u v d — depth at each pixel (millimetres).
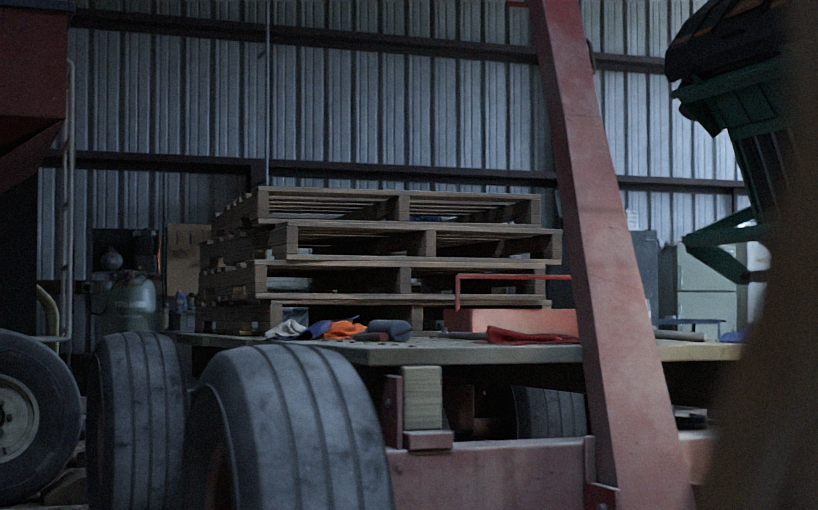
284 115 12762
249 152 12607
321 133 12892
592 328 2771
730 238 8536
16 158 6050
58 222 11923
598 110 3006
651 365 2771
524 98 13760
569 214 2911
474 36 13571
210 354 4654
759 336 408
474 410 5304
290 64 12802
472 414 5026
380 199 4404
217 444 2574
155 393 4280
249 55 12650
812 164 346
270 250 12422
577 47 3062
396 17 13248
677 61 8853
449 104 13429
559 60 3025
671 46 8992
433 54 13380
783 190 397
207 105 12471
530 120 13811
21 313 7709
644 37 14379
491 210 4694
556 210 13875
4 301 7674
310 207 4654
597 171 2932
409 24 13299
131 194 12162
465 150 13475
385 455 2295
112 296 11281
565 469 2718
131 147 12181
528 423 4767
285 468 2193
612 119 14154
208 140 12475
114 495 4212
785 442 398
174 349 4476
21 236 7719
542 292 4187
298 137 12829
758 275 409
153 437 4224
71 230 6595
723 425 426
